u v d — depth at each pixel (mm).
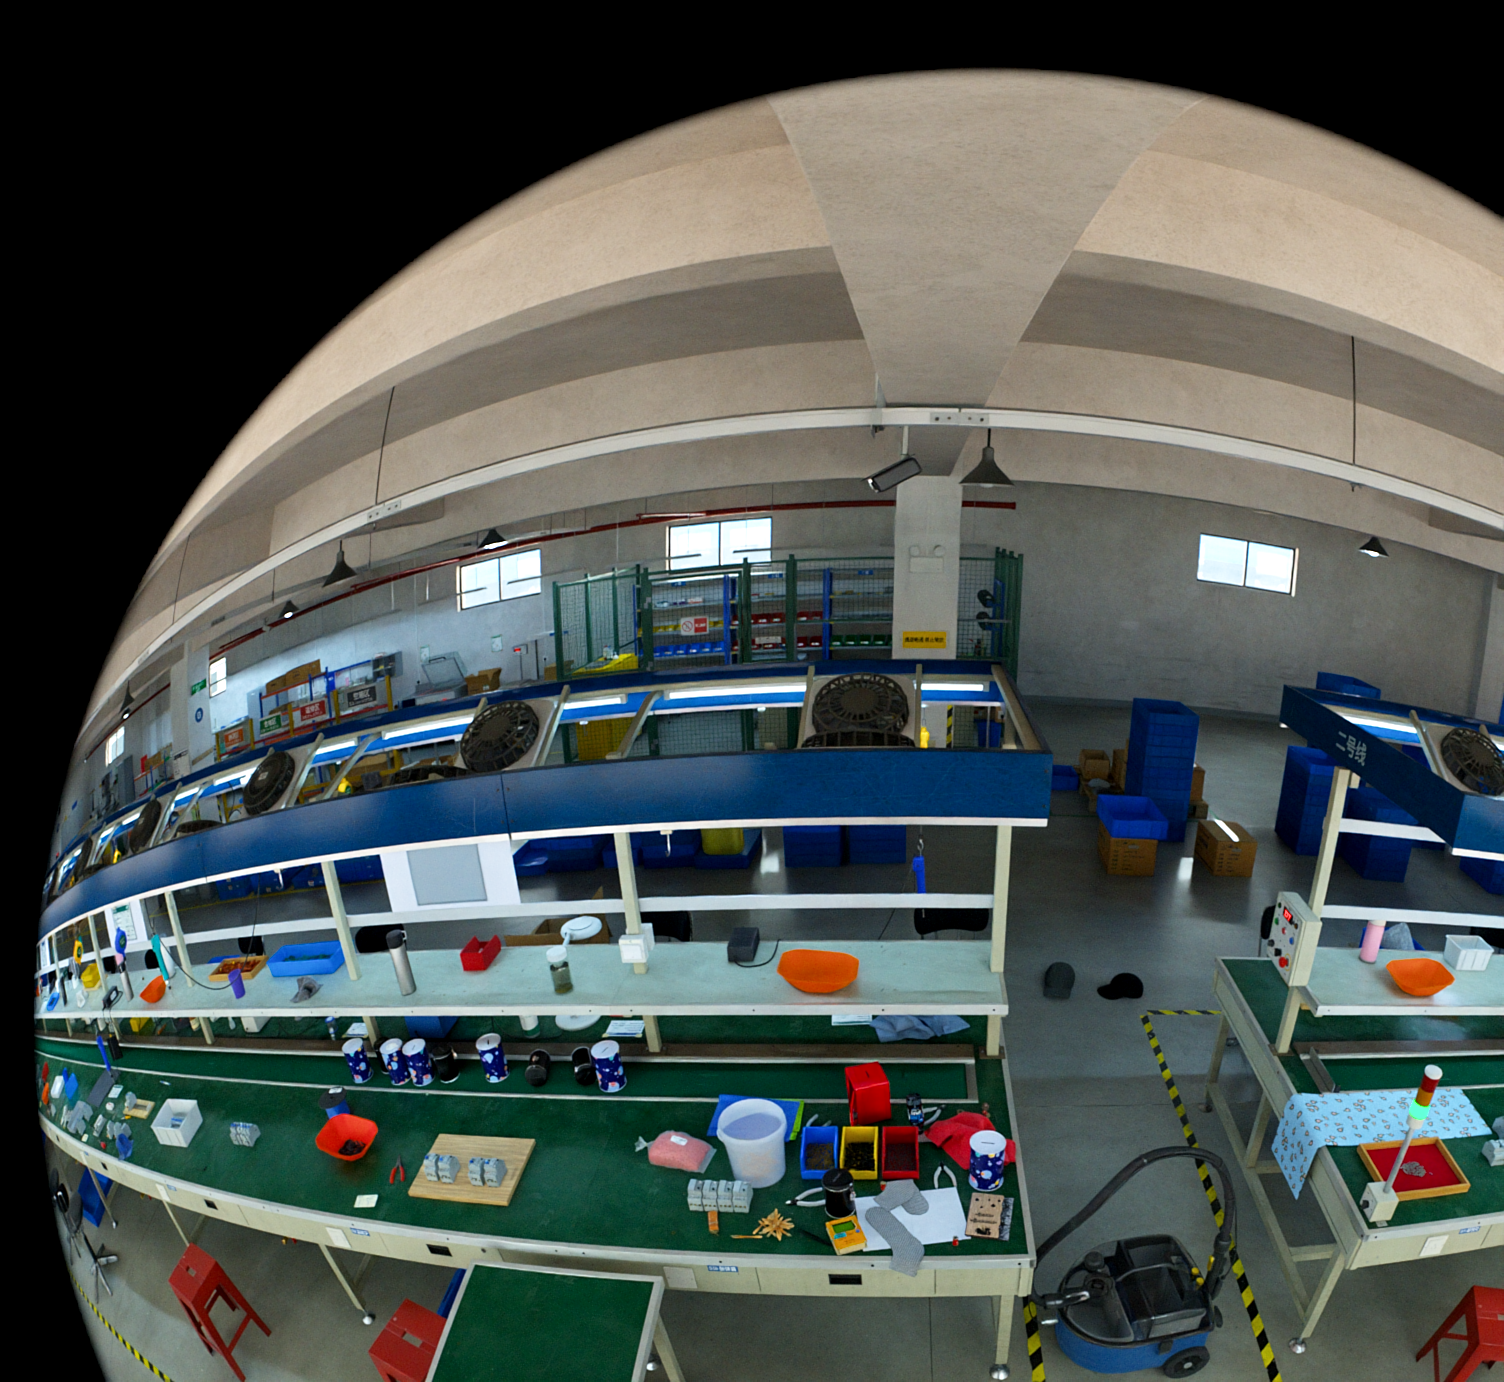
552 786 1798
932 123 321
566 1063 2939
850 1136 2651
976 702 3045
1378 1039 3312
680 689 2820
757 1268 2296
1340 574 10671
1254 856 6525
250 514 2533
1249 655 11371
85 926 5824
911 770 1866
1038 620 11001
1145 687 11599
